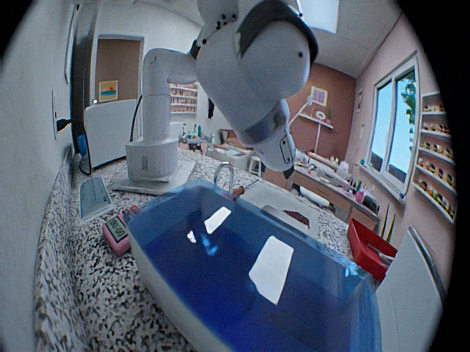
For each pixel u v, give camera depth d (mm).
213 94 131
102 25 744
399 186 448
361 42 586
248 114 129
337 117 2167
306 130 2789
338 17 557
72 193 283
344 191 1022
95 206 254
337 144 2362
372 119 1010
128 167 342
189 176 396
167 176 358
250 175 470
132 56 2152
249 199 338
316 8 673
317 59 1860
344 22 549
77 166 453
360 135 1438
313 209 338
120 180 335
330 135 2422
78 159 536
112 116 404
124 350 91
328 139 2485
